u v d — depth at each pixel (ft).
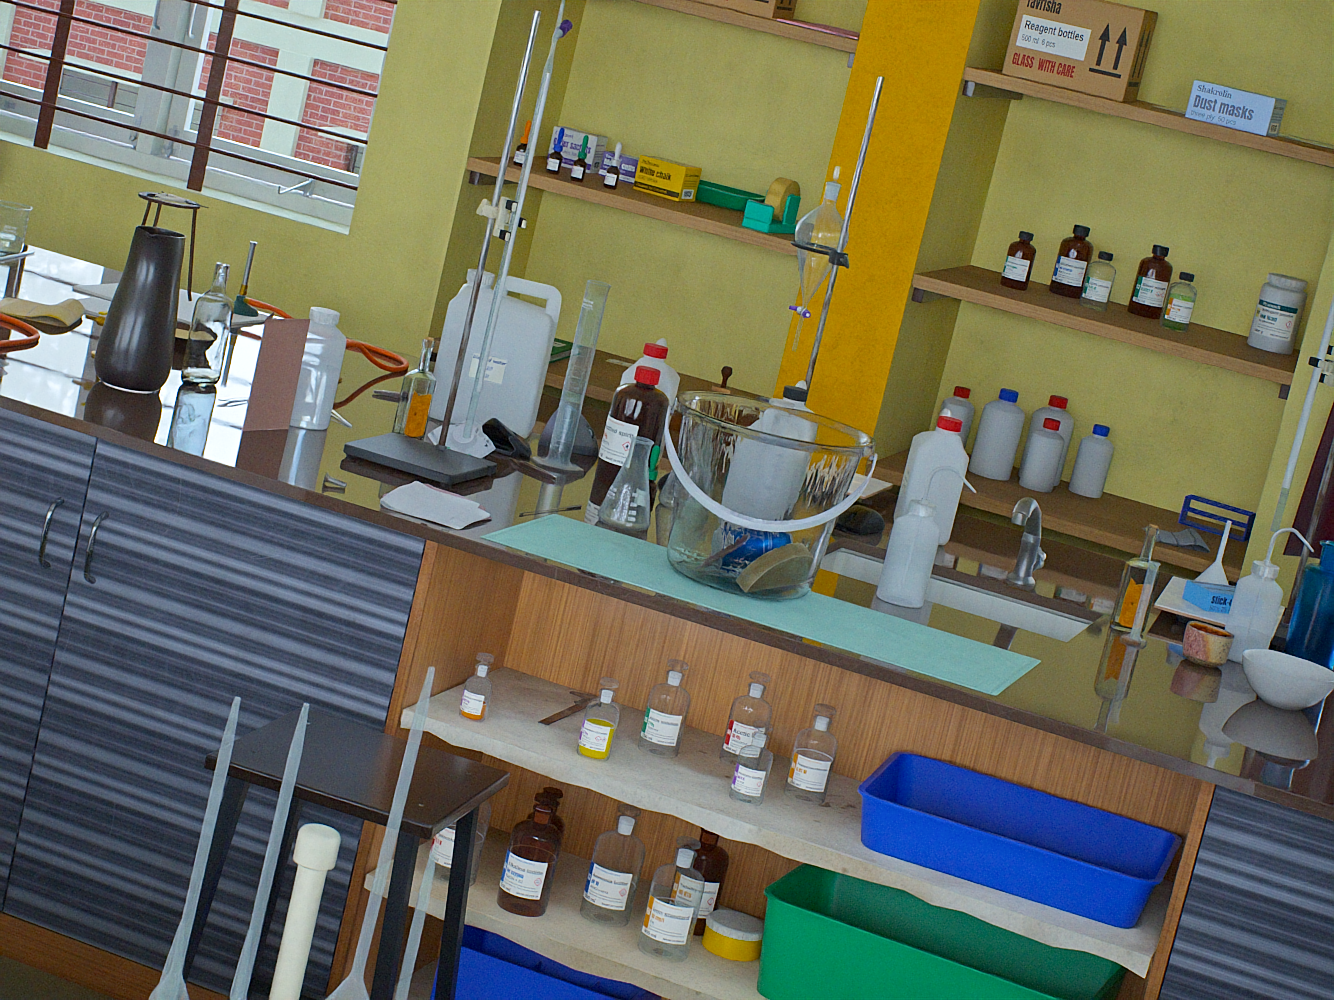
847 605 15.211
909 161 22.180
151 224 24.485
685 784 14.853
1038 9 22.076
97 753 15.697
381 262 23.778
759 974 14.736
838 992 14.535
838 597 15.370
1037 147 23.657
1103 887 14.076
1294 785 13.607
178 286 16.574
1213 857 13.648
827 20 24.184
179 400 16.590
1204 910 13.681
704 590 14.824
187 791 15.522
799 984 14.614
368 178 23.761
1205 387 23.335
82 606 15.659
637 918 15.444
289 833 14.535
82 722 15.714
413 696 15.167
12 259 19.984
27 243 24.914
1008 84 21.912
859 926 15.509
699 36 24.580
